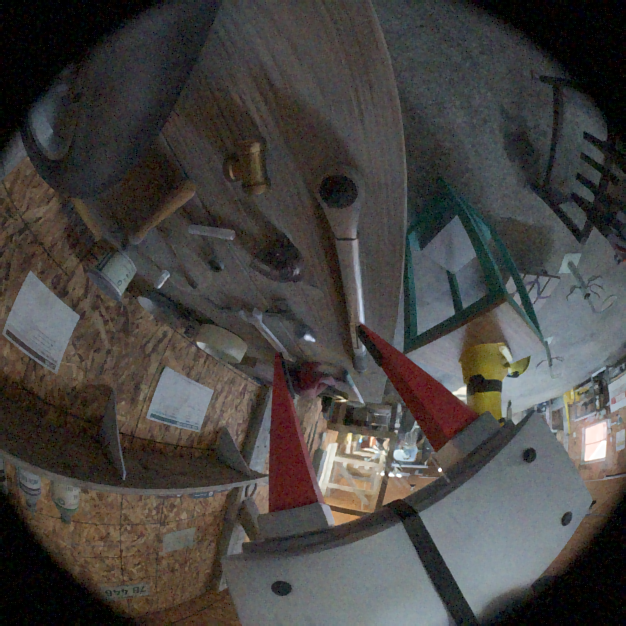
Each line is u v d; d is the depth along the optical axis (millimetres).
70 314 259
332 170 130
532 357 1644
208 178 167
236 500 809
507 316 348
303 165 147
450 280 956
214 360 814
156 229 244
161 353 564
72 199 151
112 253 292
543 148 274
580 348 1100
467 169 611
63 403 213
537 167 376
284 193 175
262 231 223
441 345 531
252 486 944
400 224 175
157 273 360
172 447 560
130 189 174
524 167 428
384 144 115
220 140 129
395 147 114
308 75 75
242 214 206
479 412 396
